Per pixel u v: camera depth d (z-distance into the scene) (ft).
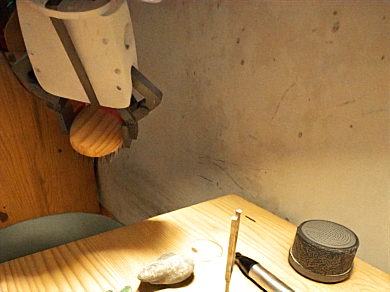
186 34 2.091
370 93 1.266
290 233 1.622
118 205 4.337
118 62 0.897
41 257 1.360
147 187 3.349
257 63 1.682
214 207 1.856
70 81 0.973
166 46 2.316
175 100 2.427
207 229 1.626
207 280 1.267
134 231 1.580
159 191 3.136
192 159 2.475
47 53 0.895
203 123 2.223
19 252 3.994
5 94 3.495
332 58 1.349
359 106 1.316
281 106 1.637
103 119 1.287
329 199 1.565
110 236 1.530
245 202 1.933
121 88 0.982
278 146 1.731
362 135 1.341
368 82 1.260
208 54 1.973
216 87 2.002
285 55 1.530
